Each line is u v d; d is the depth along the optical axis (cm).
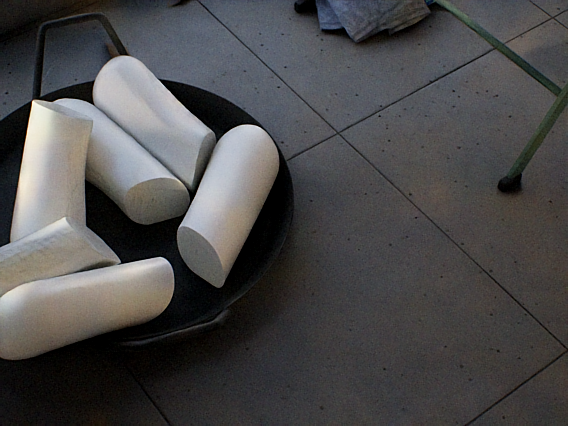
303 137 127.8
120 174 114.7
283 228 115.4
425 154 126.8
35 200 109.4
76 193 111.0
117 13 141.5
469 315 111.7
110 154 116.1
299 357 107.4
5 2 134.2
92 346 107.4
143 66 122.8
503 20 143.8
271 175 117.3
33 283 96.8
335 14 140.7
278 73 135.1
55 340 96.5
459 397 105.2
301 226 118.7
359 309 111.7
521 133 129.7
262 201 115.8
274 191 120.9
